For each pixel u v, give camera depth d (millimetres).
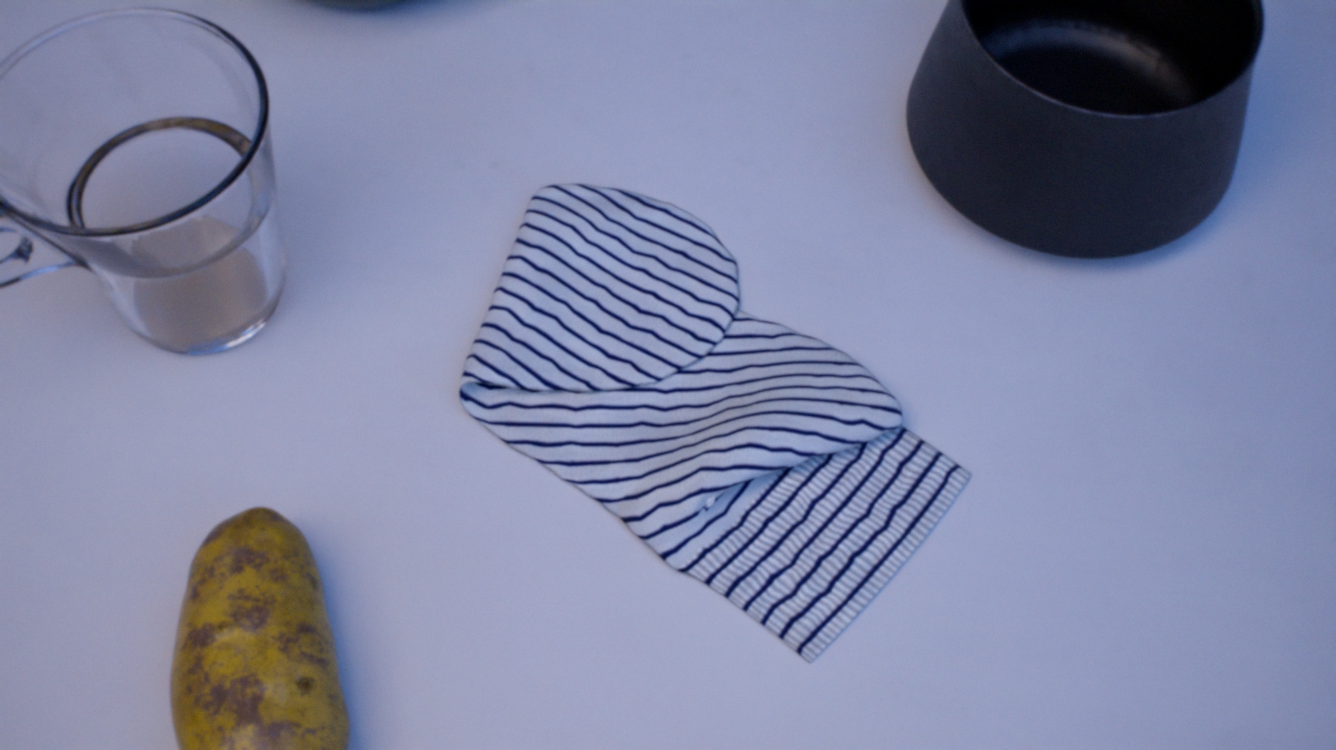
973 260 579
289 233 582
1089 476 536
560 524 525
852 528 522
